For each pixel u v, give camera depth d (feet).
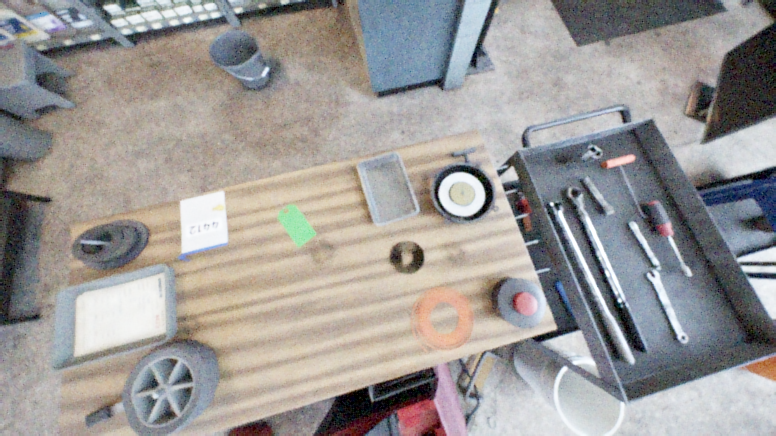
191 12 5.470
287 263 1.805
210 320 1.706
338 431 2.851
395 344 1.673
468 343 1.676
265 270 1.791
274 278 1.778
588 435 2.869
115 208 4.769
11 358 4.114
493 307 1.691
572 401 3.480
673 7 6.108
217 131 5.199
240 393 1.597
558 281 2.990
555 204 1.967
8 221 4.195
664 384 1.633
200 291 1.753
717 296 1.887
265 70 5.217
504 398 4.000
